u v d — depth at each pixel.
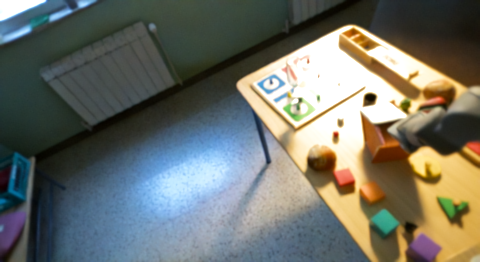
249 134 2.049
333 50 1.324
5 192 1.775
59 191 2.166
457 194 0.803
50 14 1.855
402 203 0.824
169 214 1.800
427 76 1.092
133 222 1.829
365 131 0.953
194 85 2.574
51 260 1.805
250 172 1.845
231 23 2.347
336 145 1.000
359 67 1.213
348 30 1.320
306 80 1.226
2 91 1.958
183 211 1.788
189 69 2.475
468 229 0.743
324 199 0.890
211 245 1.606
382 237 0.770
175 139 2.204
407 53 1.558
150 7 1.997
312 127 1.076
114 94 2.194
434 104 0.926
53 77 1.917
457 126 0.427
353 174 0.917
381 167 0.908
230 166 1.914
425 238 0.703
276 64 1.364
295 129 1.085
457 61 1.436
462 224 0.754
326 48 1.346
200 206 1.780
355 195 0.873
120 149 2.289
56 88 1.975
